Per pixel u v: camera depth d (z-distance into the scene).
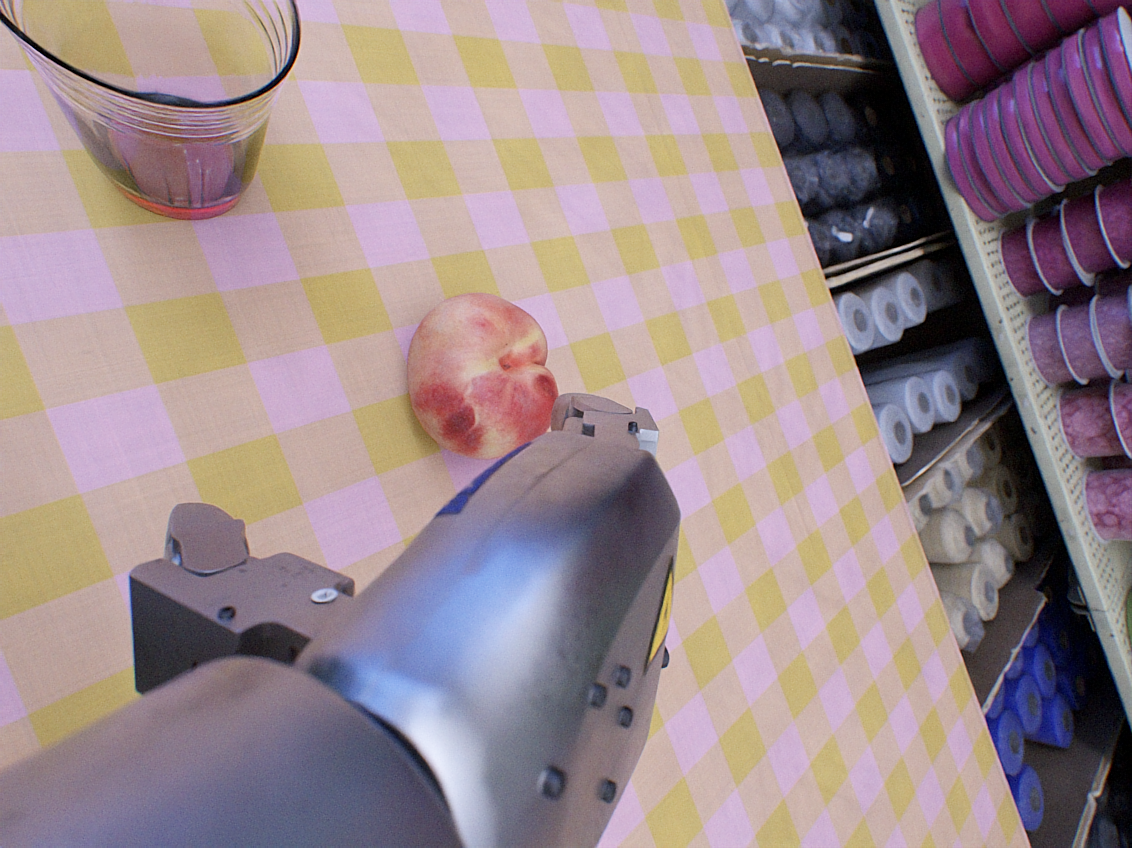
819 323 0.588
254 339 0.290
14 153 0.251
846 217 0.865
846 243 0.851
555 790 0.068
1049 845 0.824
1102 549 0.870
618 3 0.502
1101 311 0.789
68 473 0.241
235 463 0.276
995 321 0.830
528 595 0.076
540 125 0.425
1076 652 1.054
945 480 0.889
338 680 0.066
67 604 0.233
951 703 0.594
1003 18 0.746
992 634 0.852
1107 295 0.871
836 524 0.540
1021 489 1.025
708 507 0.449
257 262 0.298
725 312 0.506
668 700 0.393
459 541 0.084
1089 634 1.082
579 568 0.081
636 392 0.429
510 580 0.077
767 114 0.783
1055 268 0.809
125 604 0.243
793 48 0.848
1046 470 0.839
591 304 0.420
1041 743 0.990
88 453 0.246
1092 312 0.796
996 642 0.833
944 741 0.574
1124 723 1.076
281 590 0.104
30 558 0.230
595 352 0.414
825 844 0.452
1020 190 0.775
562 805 0.075
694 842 0.383
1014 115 0.735
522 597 0.075
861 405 0.604
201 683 0.058
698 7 0.571
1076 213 0.783
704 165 0.528
